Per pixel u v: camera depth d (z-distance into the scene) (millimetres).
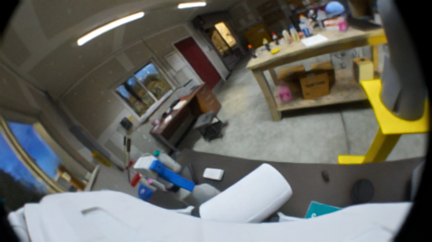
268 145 1383
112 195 62
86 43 1007
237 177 384
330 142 847
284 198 73
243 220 70
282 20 3962
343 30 466
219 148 1917
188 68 3227
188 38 3310
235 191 89
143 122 2336
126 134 2077
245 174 374
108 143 1819
